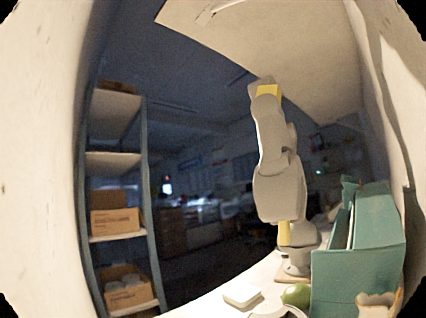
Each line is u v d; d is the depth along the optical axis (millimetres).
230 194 4689
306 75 453
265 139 306
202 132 4443
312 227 370
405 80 117
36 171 139
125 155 728
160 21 250
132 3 1186
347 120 2416
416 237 132
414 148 154
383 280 106
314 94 571
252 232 3425
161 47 1899
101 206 845
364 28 172
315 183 2892
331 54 347
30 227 104
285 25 274
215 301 318
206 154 5629
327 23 248
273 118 313
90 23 288
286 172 252
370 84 351
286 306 198
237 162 4530
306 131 3076
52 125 202
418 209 143
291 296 228
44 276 103
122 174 1226
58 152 264
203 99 3365
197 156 6034
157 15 236
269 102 325
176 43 1876
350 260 157
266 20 265
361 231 182
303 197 263
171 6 222
